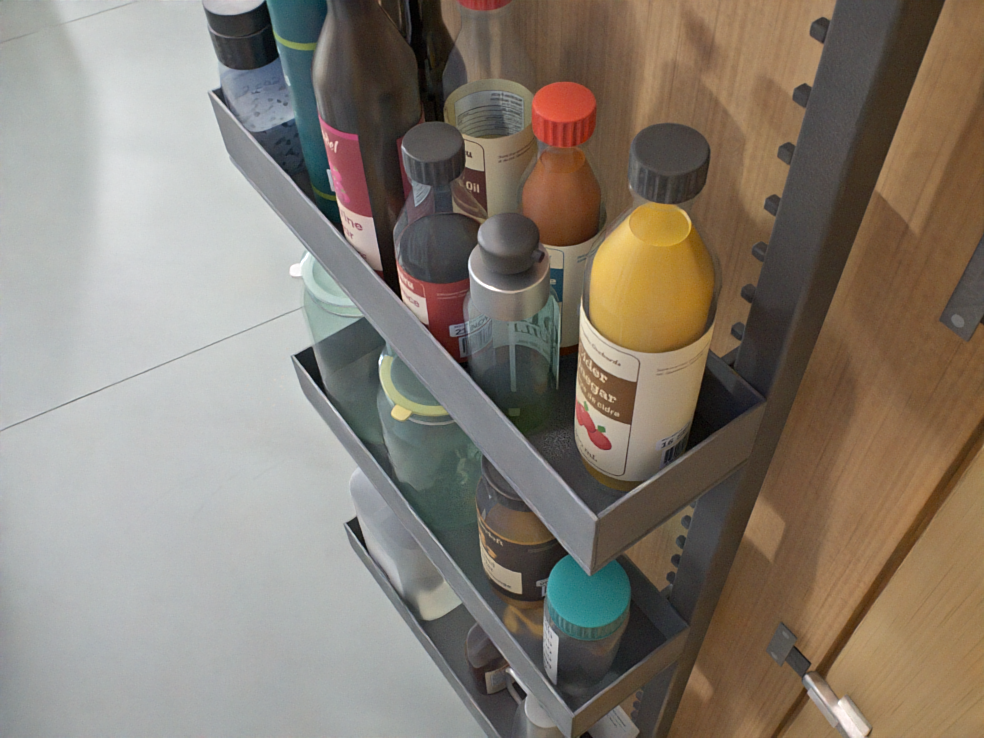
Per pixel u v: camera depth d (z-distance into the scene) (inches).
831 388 23.13
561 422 24.24
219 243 79.88
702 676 39.23
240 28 25.65
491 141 22.01
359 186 22.93
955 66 16.16
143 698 57.73
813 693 30.83
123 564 62.94
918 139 17.51
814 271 18.35
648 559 37.78
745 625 33.54
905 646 25.95
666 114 23.12
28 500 65.95
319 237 26.55
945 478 21.81
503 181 23.02
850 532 25.48
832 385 23.05
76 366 72.67
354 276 25.63
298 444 68.06
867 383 21.97
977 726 24.46
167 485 66.36
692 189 16.05
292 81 24.75
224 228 80.90
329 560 62.73
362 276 25.00
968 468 20.85
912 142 17.65
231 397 70.61
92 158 86.54
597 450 21.71
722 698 38.63
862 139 15.87
